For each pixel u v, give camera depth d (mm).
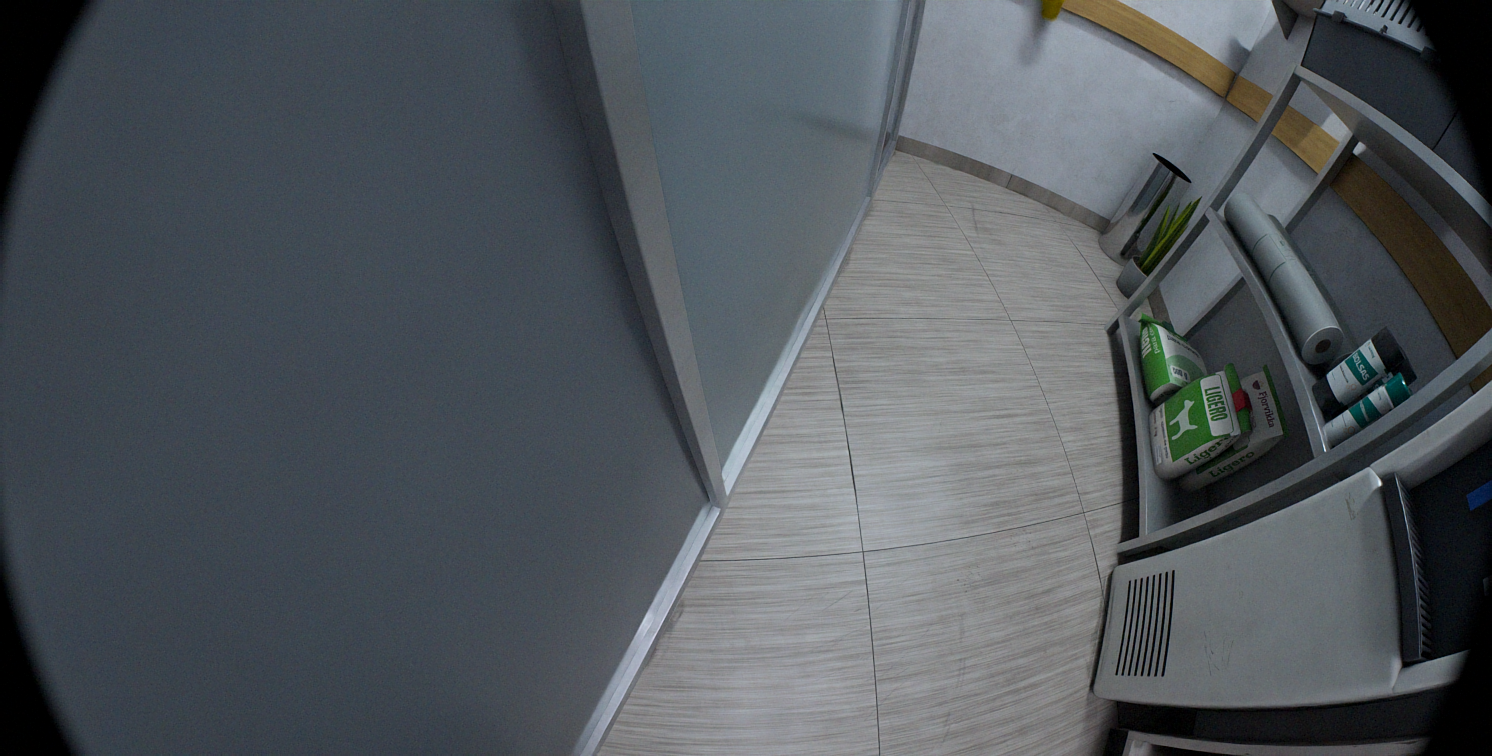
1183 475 627
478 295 143
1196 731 336
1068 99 1008
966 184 1449
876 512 773
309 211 66
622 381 284
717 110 250
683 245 291
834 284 1107
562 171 157
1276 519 262
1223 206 681
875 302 1070
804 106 403
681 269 303
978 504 768
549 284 181
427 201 104
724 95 249
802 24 302
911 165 1512
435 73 82
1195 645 328
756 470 829
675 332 296
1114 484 760
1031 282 1130
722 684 610
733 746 547
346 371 96
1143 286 834
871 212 1302
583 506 289
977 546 721
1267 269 371
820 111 464
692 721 572
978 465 815
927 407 896
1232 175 444
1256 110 430
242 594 59
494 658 221
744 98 276
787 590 700
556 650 313
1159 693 347
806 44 332
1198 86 622
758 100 298
